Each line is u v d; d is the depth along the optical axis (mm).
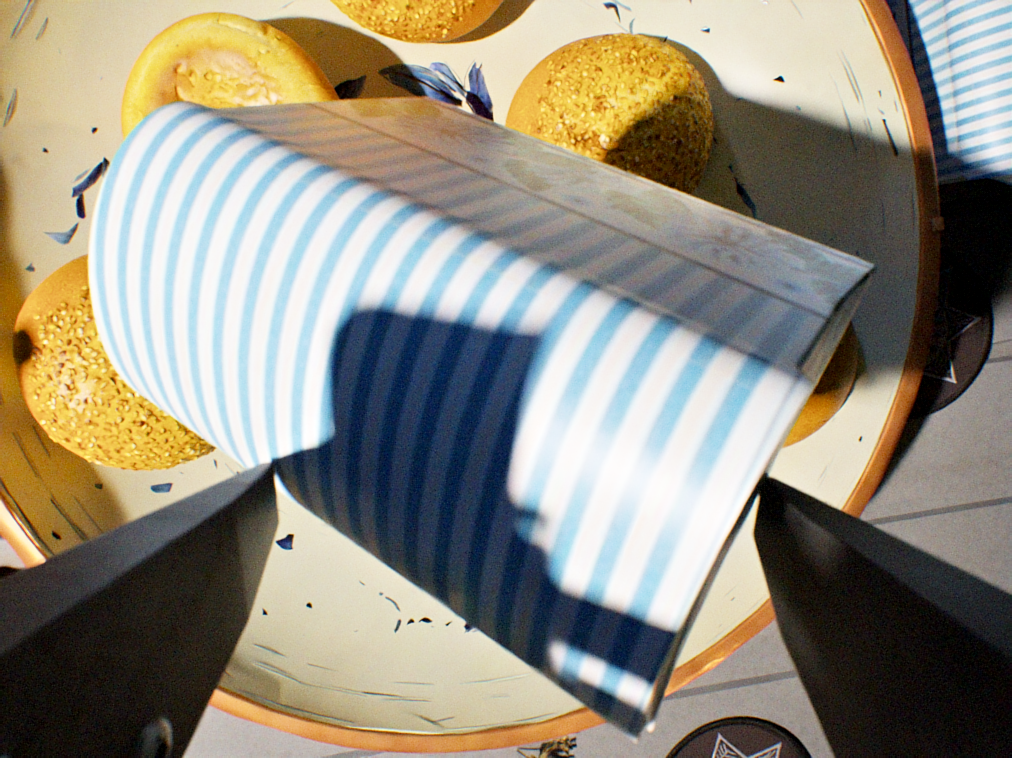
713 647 251
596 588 79
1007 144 240
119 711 71
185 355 103
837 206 262
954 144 255
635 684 81
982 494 329
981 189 310
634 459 73
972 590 71
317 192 92
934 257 242
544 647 88
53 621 61
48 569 70
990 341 314
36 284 244
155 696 76
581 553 78
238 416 103
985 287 315
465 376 81
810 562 88
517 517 81
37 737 60
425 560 94
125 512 253
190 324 100
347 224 89
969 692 64
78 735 65
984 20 237
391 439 87
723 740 326
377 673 262
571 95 244
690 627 87
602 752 324
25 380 223
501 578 86
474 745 248
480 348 80
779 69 258
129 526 80
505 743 248
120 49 243
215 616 87
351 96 272
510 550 83
